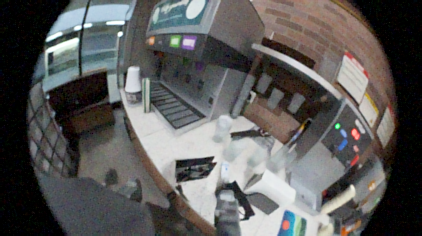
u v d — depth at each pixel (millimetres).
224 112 751
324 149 309
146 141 397
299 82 538
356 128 165
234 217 57
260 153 560
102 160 805
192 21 267
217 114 676
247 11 280
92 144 851
